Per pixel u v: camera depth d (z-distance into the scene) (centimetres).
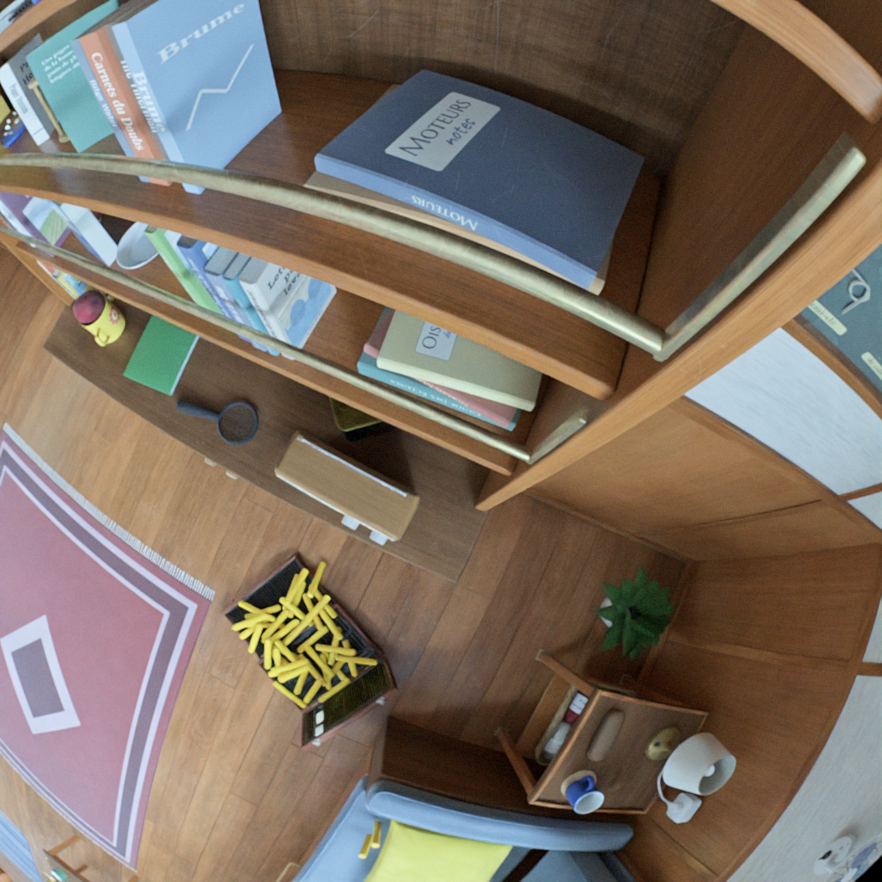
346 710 120.3
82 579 145.1
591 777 81.3
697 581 143.2
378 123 25.5
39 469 156.2
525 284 18.1
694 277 18.3
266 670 137.8
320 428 84.8
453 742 132.2
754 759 62.5
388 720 133.6
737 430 60.0
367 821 91.6
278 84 33.0
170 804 117.6
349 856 86.3
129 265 57.7
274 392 86.4
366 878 79.4
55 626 137.1
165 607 145.6
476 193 23.8
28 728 115.3
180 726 131.9
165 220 28.3
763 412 53.4
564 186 24.4
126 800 113.4
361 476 69.9
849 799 20.9
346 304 58.5
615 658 146.9
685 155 25.0
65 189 29.8
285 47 30.8
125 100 19.1
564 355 25.9
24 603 137.7
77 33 16.7
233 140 28.5
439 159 24.6
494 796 94.5
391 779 91.2
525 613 151.9
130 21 11.9
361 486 69.5
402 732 126.7
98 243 54.8
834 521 66.7
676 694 116.1
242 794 124.7
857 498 53.5
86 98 25.4
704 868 43.0
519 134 25.6
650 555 157.8
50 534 148.8
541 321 26.4
